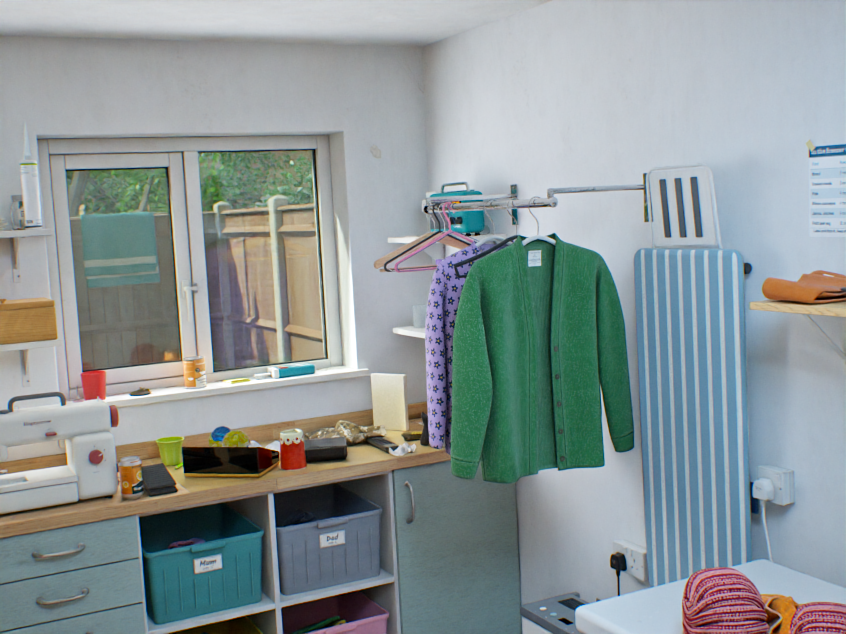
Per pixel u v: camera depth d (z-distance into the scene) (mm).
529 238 2909
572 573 3526
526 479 3730
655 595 2343
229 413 3870
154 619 3285
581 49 3222
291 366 4004
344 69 3989
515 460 2882
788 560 2657
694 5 2774
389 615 3674
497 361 2849
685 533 2870
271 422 3946
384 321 4132
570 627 3060
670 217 2804
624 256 3128
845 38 2362
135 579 3183
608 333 3029
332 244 4163
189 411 3801
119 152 3771
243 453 3355
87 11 3128
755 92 2613
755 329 2686
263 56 3842
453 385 2861
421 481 3608
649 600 2315
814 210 2481
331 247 4161
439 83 4027
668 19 2867
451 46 3921
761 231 2637
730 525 2710
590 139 3223
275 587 3411
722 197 2747
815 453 2548
